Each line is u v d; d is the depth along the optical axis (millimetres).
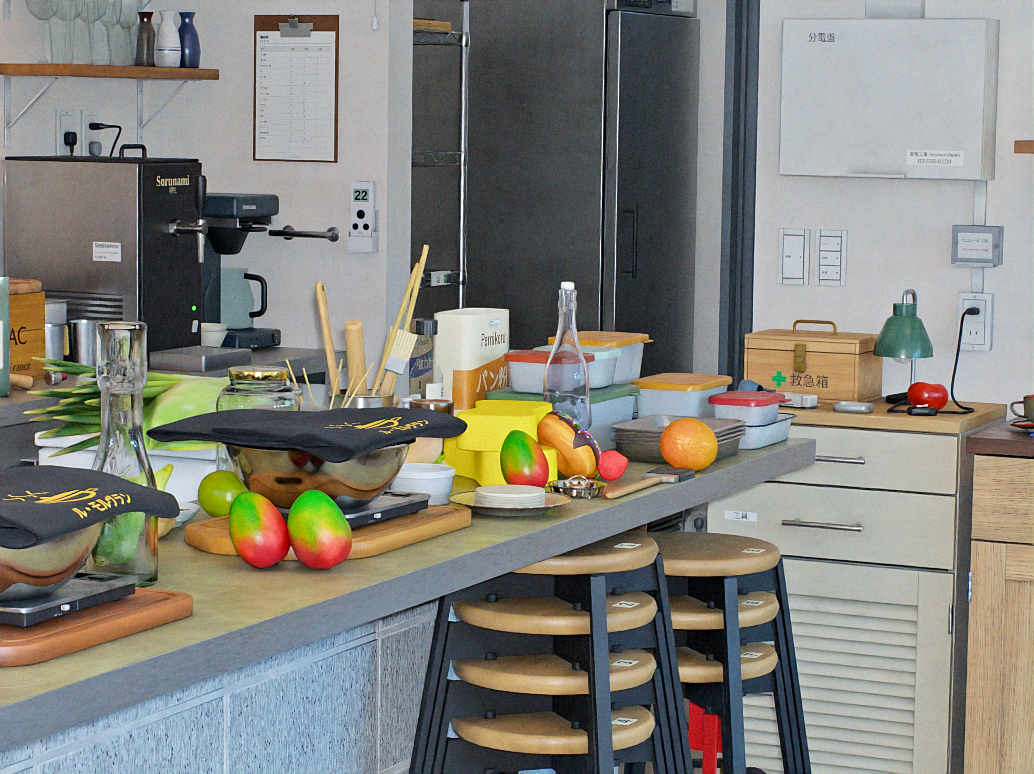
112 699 2456
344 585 2905
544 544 3321
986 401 5575
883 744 5352
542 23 7488
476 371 4060
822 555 5369
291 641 2754
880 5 5561
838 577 5359
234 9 6262
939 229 5585
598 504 3524
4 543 2435
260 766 3372
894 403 5518
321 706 3508
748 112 8043
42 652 2481
